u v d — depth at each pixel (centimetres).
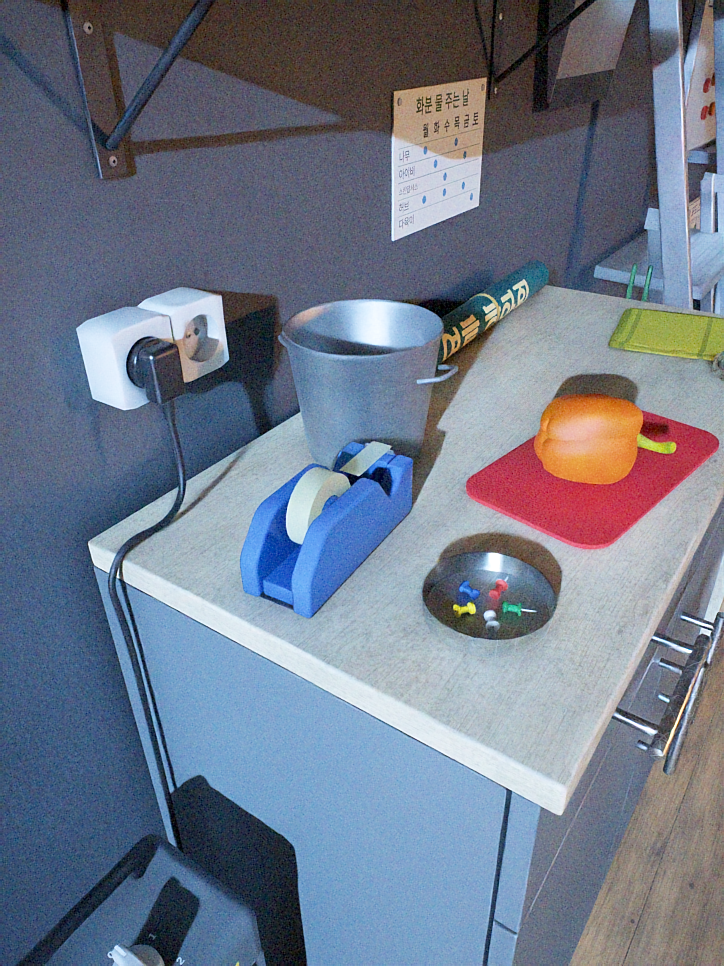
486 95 91.7
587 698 43.7
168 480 65.6
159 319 54.5
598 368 84.1
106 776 70.4
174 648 57.7
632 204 155.0
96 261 53.0
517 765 40.0
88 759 67.6
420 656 46.9
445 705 43.5
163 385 53.6
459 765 43.0
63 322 52.3
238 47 57.9
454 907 50.8
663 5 113.3
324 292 76.3
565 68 101.5
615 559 54.7
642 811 124.4
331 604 51.2
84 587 61.1
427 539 57.3
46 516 55.9
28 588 56.5
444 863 48.9
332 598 51.7
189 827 74.1
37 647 58.9
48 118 47.1
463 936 51.9
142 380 53.8
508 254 111.0
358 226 77.8
